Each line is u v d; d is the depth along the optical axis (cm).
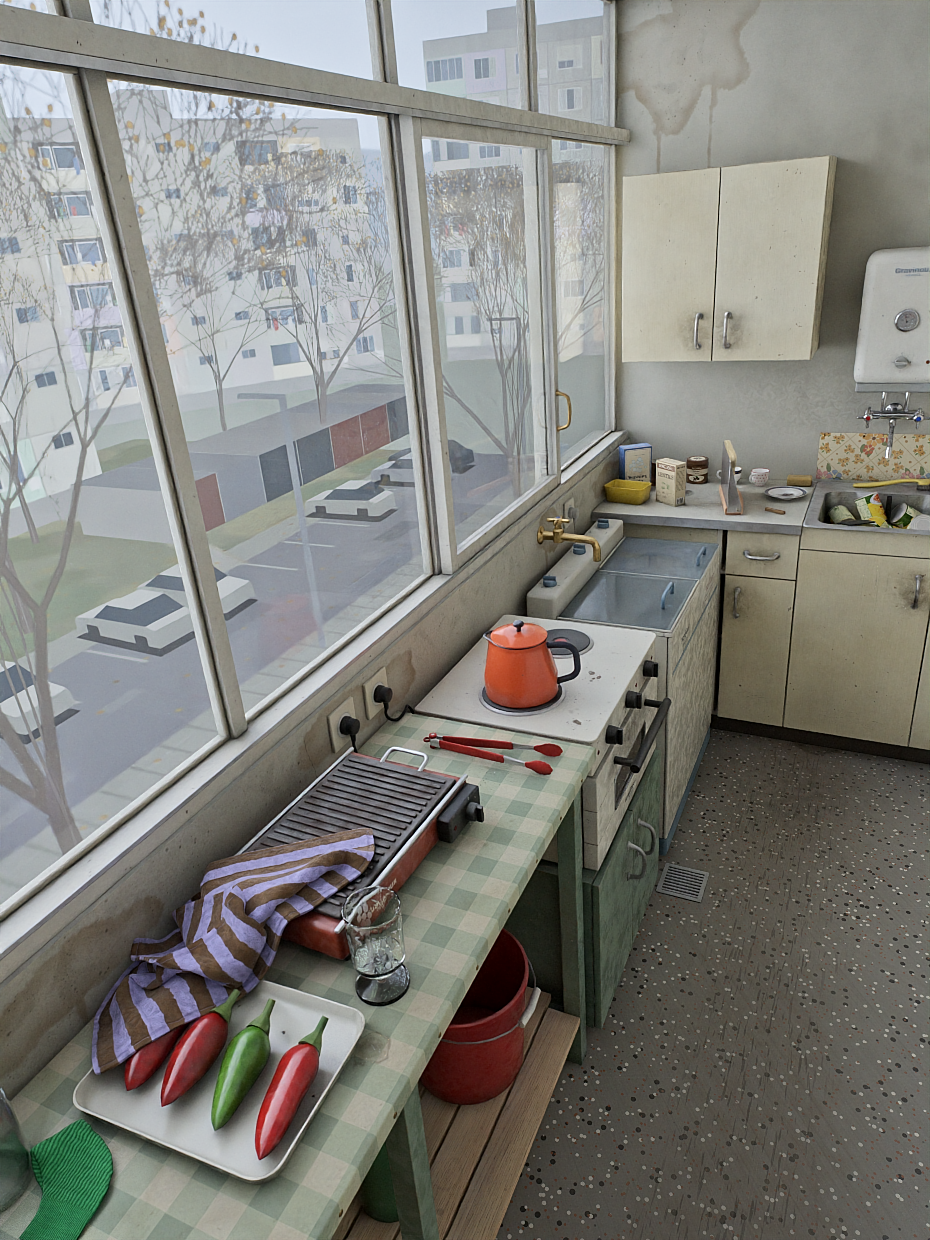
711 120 284.7
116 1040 111.3
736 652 304.2
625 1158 182.2
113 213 115.1
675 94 286.0
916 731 288.8
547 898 193.1
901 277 264.2
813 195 258.2
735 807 284.2
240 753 143.6
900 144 266.7
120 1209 94.9
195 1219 93.3
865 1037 204.2
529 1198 176.3
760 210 265.5
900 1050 200.6
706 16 274.0
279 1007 117.3
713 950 230.7
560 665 202.7
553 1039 191.1
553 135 234.8
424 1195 123.8
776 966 224.5
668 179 272.6
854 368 282.3
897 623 276.8
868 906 241.1
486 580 226.7
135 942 125.2
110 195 114.1
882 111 265.2
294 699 160.6
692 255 278.5
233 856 133.6
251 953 117.5
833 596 281.8
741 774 300.4
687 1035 207.8
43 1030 112.7
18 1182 98.6
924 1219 168.1
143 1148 101.0
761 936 233.9
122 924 123.0
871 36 259.2
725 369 314.3
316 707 162.5
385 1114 102.5
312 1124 102.0
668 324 290.2
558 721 180.3
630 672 197.2
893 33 256.9
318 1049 107.2
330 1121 102.2
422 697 200.6
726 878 254.8
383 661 182.0
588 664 202.2
